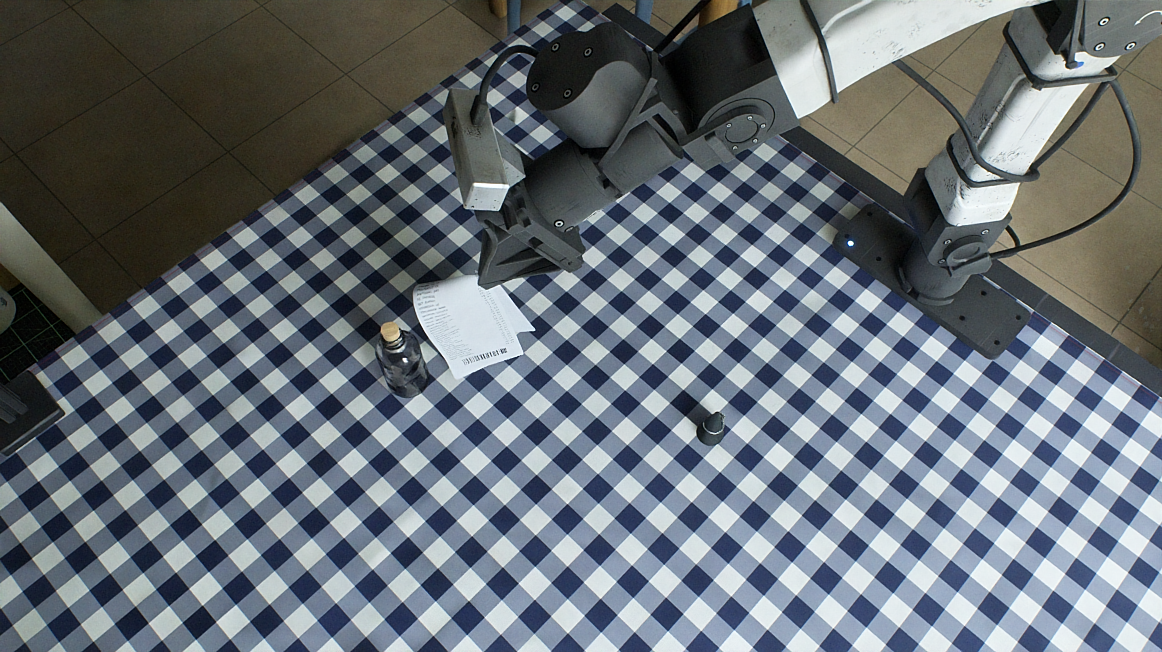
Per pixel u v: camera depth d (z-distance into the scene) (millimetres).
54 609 737
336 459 805
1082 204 1941
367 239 922
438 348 800
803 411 836
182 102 2038
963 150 718
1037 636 740
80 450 805
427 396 837
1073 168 1990
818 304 894
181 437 813
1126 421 837
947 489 801
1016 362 866
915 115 2058
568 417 829
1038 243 798
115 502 782
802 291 901
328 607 742
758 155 986
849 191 964
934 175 768
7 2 2186
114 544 764
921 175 784
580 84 548
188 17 2171
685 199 955
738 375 853
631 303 890
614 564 763
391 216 937
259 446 810
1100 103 2087
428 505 786
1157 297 1827
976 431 829
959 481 805
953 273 816
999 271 920
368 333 868
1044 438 827
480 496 790
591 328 876
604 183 631
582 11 1092
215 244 916
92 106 2027
